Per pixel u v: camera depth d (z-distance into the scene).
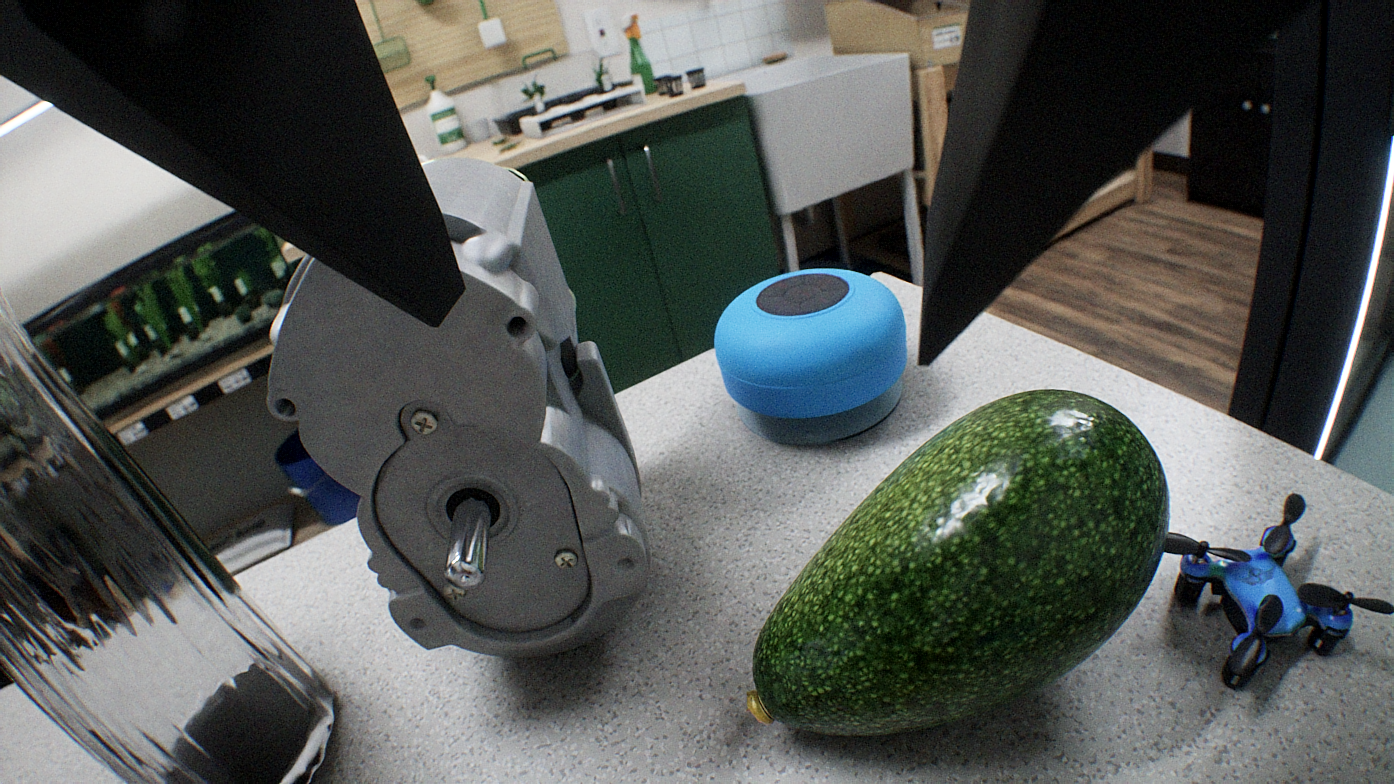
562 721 0.183
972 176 0.051
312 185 0.080
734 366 0.268
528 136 1.502
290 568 0.276
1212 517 0.182
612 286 1.537
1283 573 0.141
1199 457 0.205
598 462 0.183
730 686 0.183
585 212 1.439
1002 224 0.052
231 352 1.267
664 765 0.165
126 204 1.387
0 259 1.232
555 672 0.200
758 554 0.227
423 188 0.099
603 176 1.426
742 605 0.209
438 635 0.178
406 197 0.096
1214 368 1.512
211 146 0.065
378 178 0.090
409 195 0.096
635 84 1.680
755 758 0.161
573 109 1.400
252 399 1.749
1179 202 2.452
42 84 0.052
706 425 0.303
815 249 2.519
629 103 1.555
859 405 0.259
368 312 0.135
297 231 0.080
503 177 0.214
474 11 1.645
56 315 1.036
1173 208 2.413
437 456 0.156
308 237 0.081
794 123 1.599
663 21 1.912
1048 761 0.137
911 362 0.307
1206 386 1.464
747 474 0.266
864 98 1.665
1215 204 2.344
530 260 0.165
